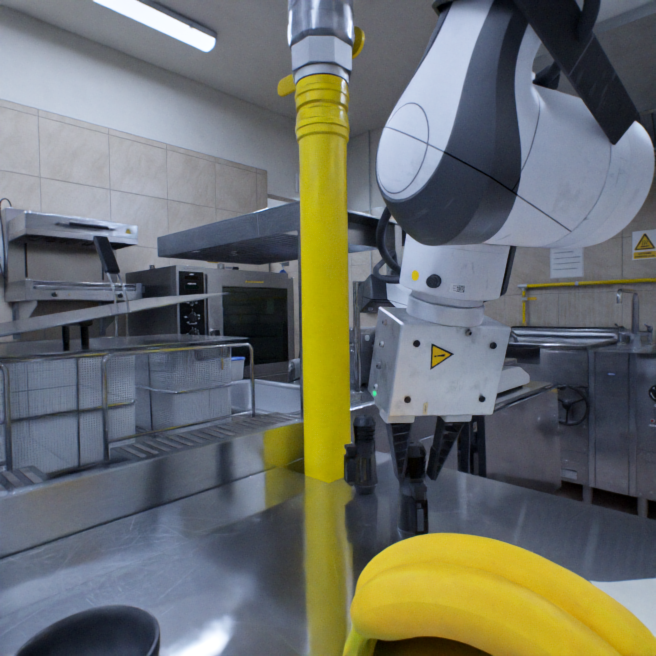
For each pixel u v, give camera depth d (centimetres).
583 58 22.5
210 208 366.0
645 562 42.2
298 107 67.6
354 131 461.6
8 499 44.8
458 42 23.0
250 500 57.3
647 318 306.8
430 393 40.5
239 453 64.6
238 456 64.5
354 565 42.4
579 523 50.0
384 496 58.0
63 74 289.1
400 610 25.2
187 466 58.8
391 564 29.2
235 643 32.6
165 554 44.7
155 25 271.7
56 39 286.1
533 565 27.0
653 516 247.5
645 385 232.6
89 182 300.1
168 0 264.1
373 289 51.3
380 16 281.8
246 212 391.5
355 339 143.1
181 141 348.2
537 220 26.5
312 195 66.3
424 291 37.9
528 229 27.2
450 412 41.6
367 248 122.7
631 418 237.2
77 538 48.2
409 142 24.4
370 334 156.5
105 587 39.5
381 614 25.7
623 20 282.1
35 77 278.0
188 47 311.1
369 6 272.3
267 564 42.7
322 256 66.2
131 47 310.0
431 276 36.7
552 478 149.5
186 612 36.0
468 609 23.8
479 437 116.1
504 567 27.1
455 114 22.7
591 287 329.0
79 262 285.1
